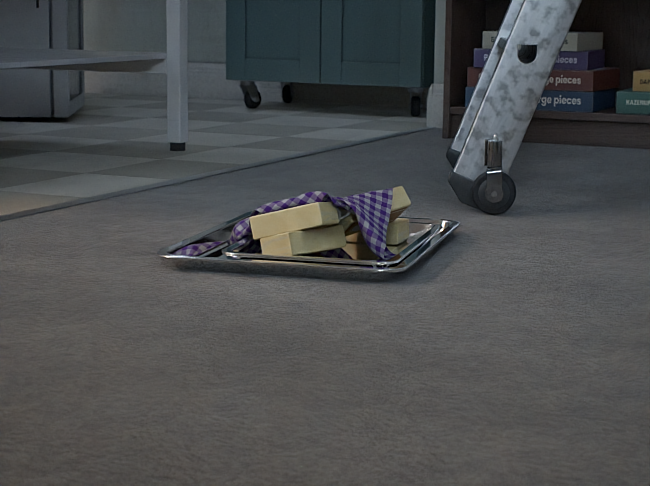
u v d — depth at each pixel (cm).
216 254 206.9
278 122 423.2
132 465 114.2
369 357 149.2
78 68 351.1
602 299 179.3
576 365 146.9
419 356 149.9
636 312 172.1
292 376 141.4
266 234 199.4
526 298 179.4
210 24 513.7
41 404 130.8
